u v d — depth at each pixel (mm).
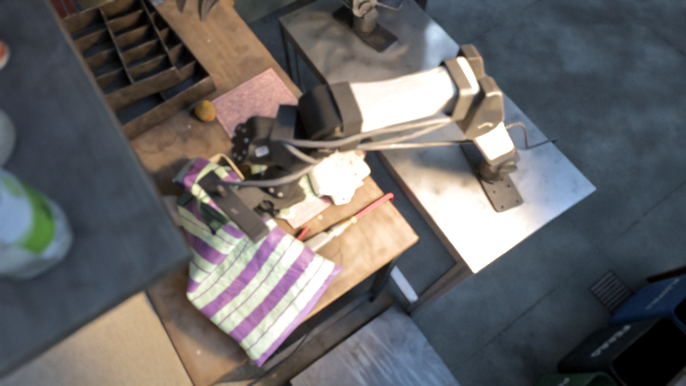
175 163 985
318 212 930
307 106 548
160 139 1011
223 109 1040
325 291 863
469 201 955
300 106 561
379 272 1229
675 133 1994
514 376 1571
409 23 1173
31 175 361
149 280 329
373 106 542
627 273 1725
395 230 916
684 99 2073
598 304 1676
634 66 2157
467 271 920
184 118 1035
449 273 1025
